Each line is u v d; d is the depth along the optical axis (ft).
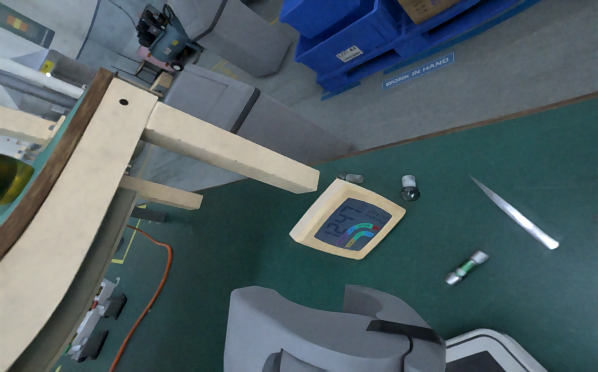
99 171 1.060
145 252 3.217
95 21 16.799
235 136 1.462
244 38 7.854
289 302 0.565
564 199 0.985
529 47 3.924
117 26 16.793
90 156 1.050
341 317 0.513
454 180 1.247
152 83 18.358
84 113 1.055
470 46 4.501
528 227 1.003
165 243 2.964
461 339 0.944
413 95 4.850
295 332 0.450
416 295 1.166
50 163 0.969
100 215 1.038
